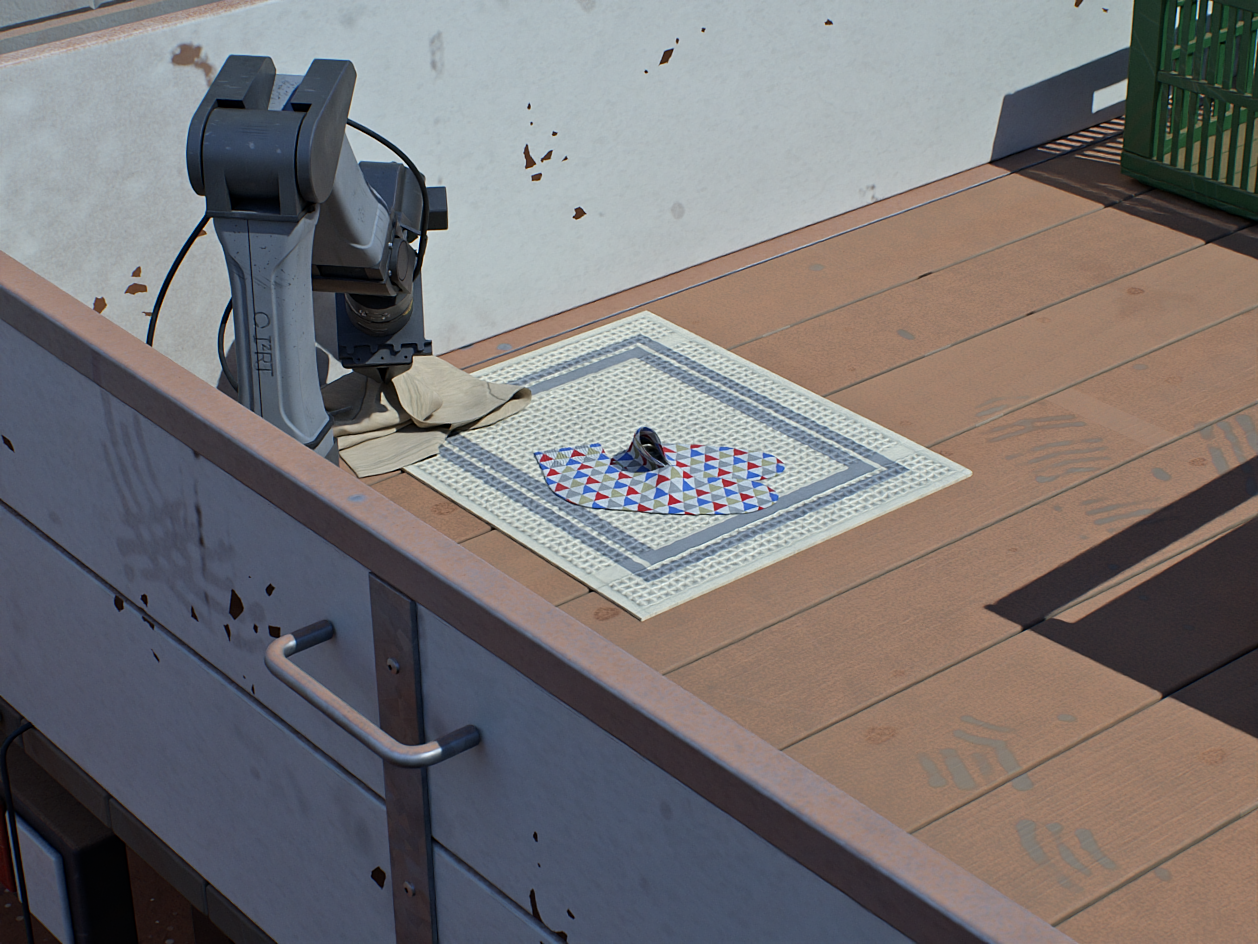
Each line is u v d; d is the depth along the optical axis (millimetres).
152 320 1902
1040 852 1764
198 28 2164
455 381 2379
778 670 1969
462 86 2360
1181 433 2294
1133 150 2775
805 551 2126
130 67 2137
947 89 2772
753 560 2108
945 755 1867
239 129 1813
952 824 1794
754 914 1226
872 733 1893
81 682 1811
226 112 1826
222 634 1601
